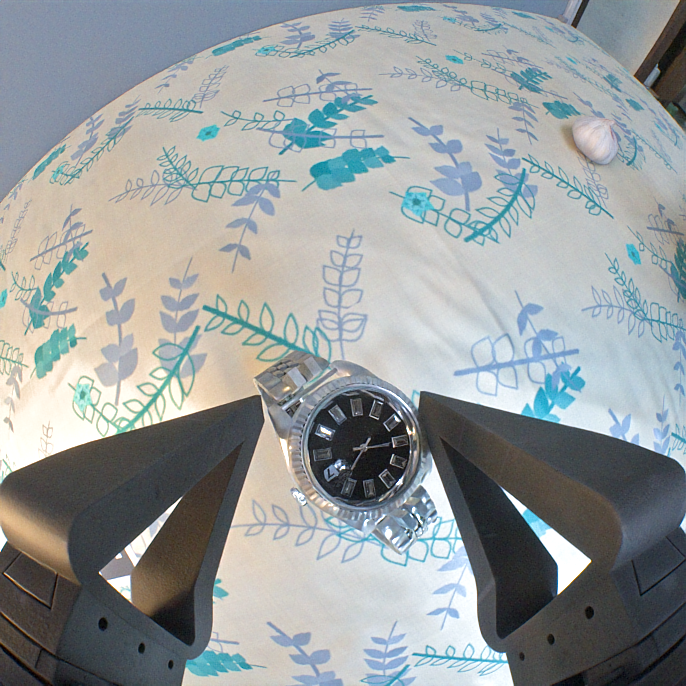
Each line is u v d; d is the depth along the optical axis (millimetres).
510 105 224
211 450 64
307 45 245
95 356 184
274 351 183
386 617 150
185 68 246
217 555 62
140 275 194
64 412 177
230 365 181
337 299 188
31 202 219
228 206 202
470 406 76
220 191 205
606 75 261
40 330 189
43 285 197
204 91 232
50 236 207
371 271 191
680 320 182
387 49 241
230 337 185
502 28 269
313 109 220
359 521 78
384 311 186
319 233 196
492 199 201
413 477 83
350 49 241
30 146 206
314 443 81
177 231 200
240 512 165
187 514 64
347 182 203
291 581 157
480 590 54
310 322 185
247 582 156
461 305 186
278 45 247
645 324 182
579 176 208
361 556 160
